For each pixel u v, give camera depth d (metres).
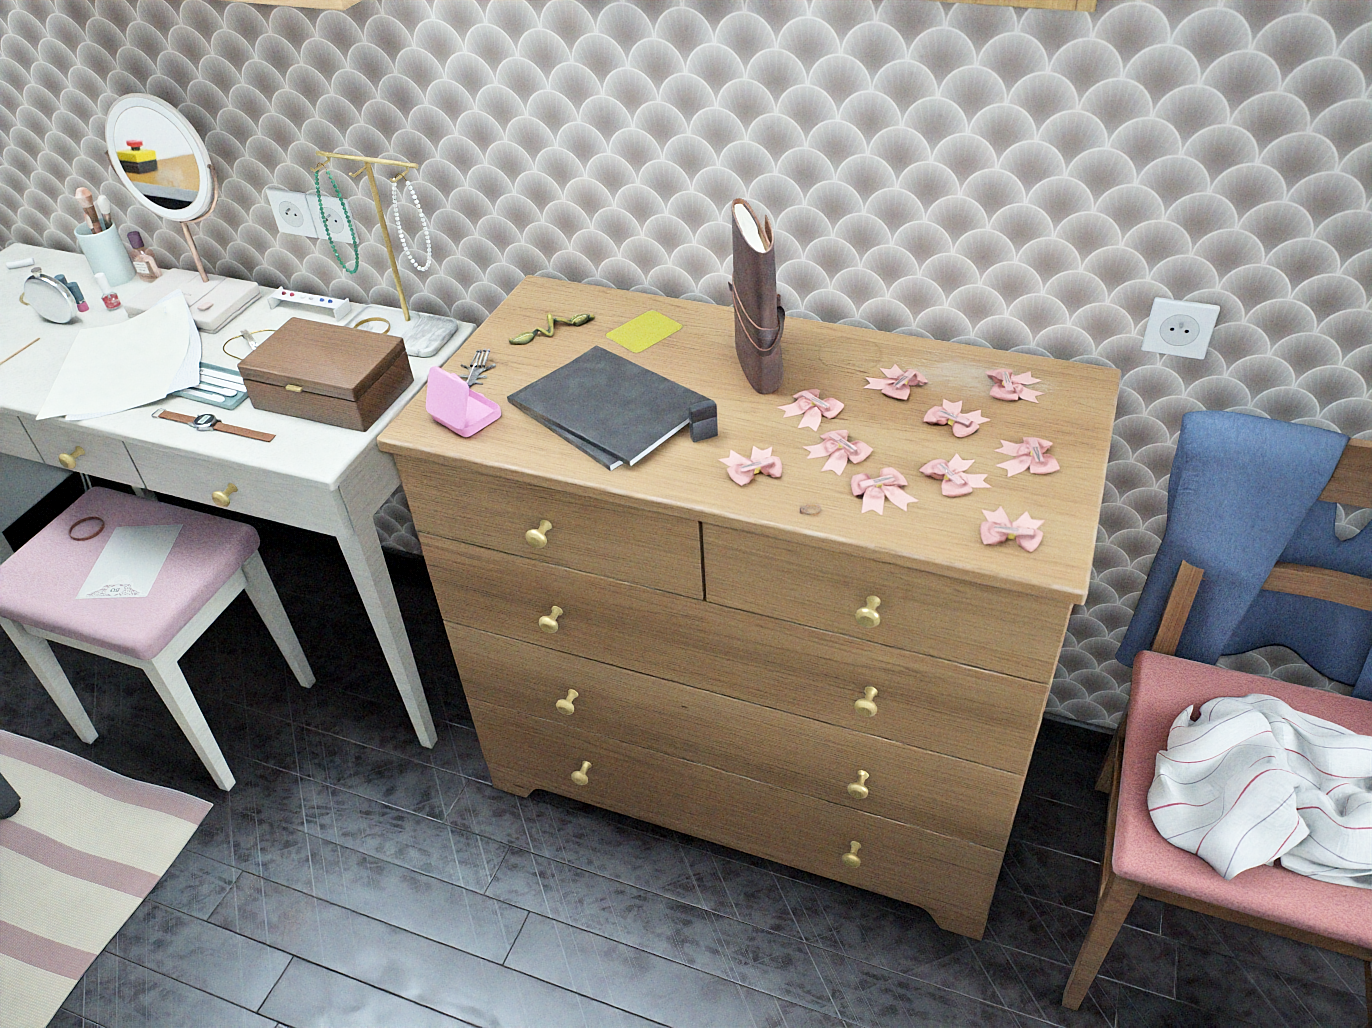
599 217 1.739
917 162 1.495
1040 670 1.375
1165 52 1.300
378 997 1.834
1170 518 1.609
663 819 1.972
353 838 2.061
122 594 1.918
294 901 1.970
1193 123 1.339
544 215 1.775
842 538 1.336
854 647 1.472
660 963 1.855
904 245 1.583
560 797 2.106
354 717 2.272
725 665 1.600
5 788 2.097
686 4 1.467
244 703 2.313
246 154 1.917
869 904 1.917
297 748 2.220
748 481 1.416
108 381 1.874
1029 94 1.385
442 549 1.663
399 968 1.869
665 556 1.489
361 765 2.182
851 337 1.658
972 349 1.620
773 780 1.752
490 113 1.686
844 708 1.566
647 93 1.571
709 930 1.895
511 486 1.508
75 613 1.889
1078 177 1.431
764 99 1.514
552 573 1.604
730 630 1.543
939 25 1.370
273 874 2.012
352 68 1.722
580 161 1.685
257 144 1.893
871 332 1.666
